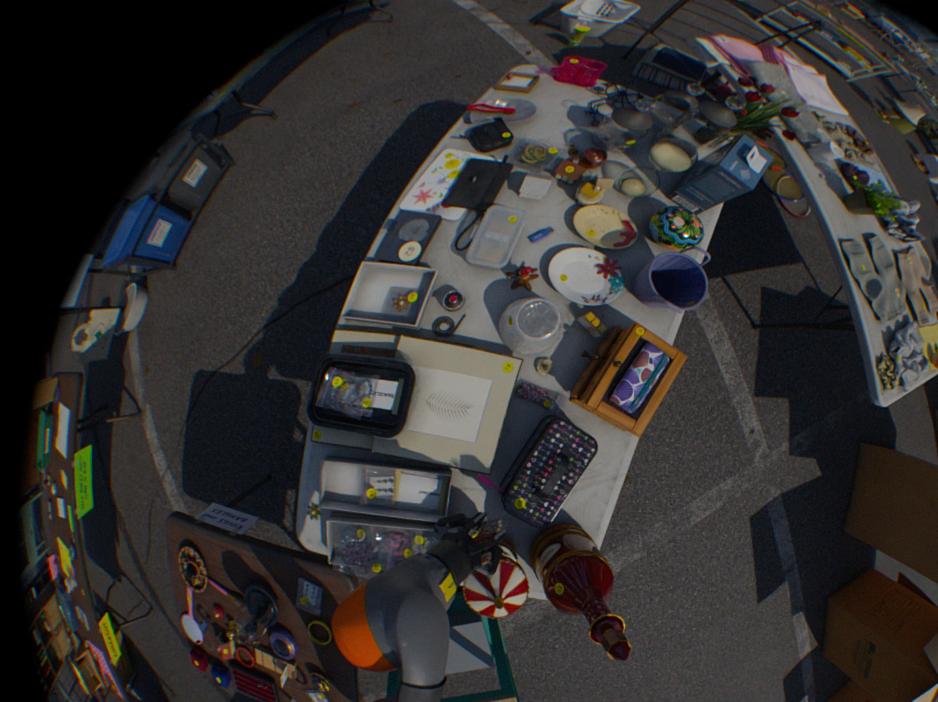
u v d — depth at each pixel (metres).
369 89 0.496
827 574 2.544
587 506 0.978
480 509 0.894
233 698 1.385
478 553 0.677
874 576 2.630
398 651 0.434
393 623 0.436
